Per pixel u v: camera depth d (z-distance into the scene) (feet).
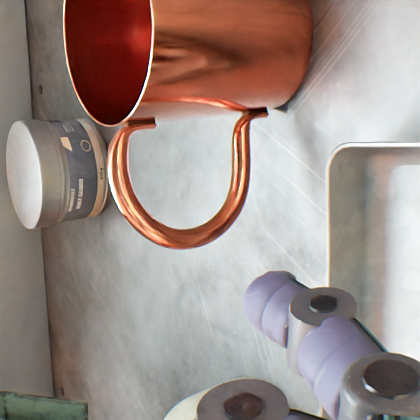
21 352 2.078
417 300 0.646
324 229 0.831
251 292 0.333
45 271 2.094
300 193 0.881
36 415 1.359
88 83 0.971
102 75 0.987
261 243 0.982
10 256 2.048
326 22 0.791
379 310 0.707
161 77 0.745
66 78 1.751
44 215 1.499
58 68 1.803
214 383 1.132
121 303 1.532
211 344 1.141
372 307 0.714
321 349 0.261
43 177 1.458
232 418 0.198
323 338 0.265
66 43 0.979
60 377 2.052
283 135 0.911
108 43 1.006
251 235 1.008
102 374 1.687
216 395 0.214
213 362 1.135
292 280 0.326
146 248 1.383
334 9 0.772
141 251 1.408
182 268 1.237
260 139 0.968
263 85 0.823
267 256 0.967
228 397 0.211
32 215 1.540
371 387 0.215
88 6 0.980
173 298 1.279
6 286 2.048
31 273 2.078
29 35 2.022
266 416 0.195
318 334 0.270
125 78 0.997
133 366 1.488
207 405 0.210
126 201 0.788
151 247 1.360
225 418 0.200
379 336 0.706
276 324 0.307
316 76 0.826
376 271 0.710
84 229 1.727
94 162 1.515
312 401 0.850
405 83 0.665
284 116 0.904
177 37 0.727
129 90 0.983
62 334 1.988
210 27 0.742
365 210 0.715
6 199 2.035
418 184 0.644
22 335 2.077
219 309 1.111
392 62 0.682
